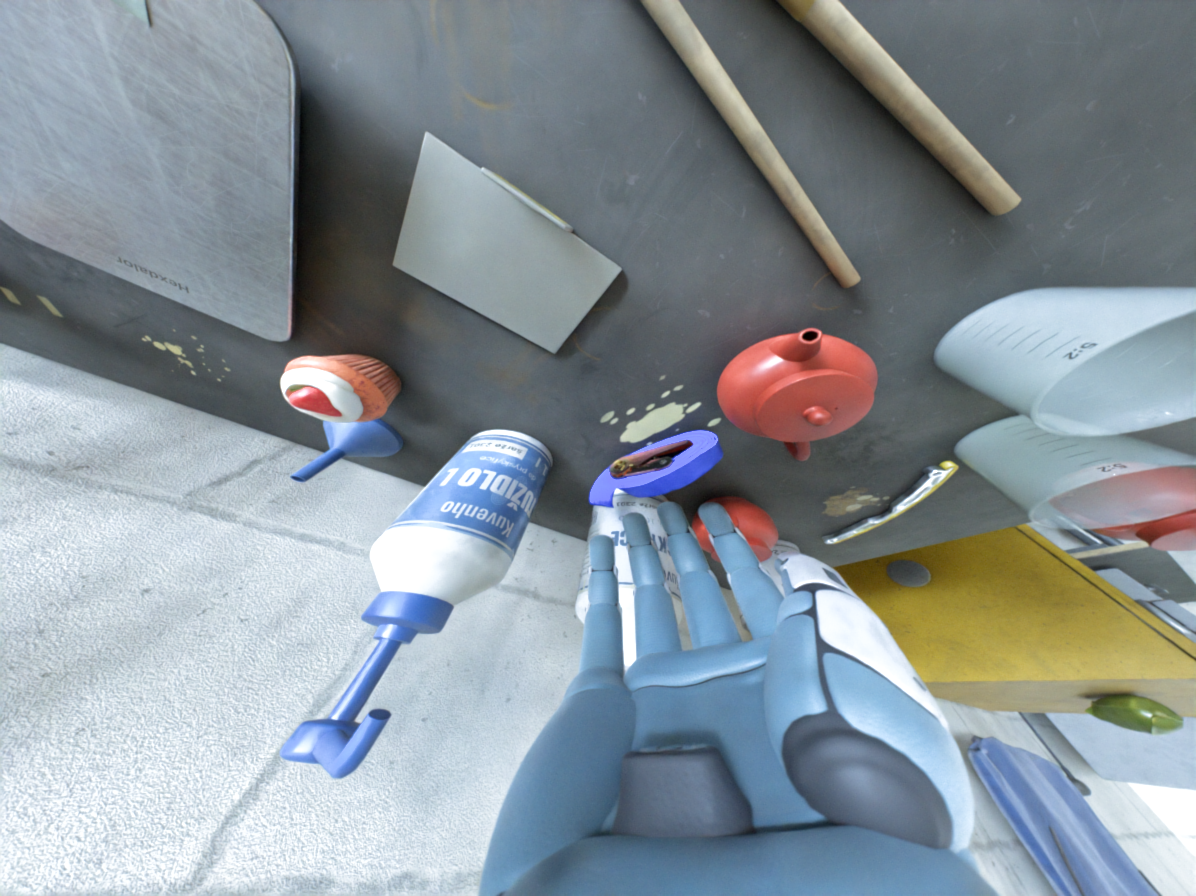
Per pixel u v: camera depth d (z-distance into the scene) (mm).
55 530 245
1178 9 121
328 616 292
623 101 150
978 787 612
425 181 178
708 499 394
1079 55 130
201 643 243
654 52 139
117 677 214
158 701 216
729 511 347
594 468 367
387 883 213
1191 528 241
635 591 142
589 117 155
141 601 242
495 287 219
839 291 204
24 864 163
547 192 179
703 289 210
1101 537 982
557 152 166
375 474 416
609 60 142
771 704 53
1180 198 159
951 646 630
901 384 251
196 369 304
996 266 187
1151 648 477
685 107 150
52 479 263
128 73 147
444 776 260
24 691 194
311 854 206
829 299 208
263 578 288
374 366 265
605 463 358
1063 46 129
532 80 148
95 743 195
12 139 169
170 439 325
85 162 174
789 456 324
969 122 146
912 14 126
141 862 178
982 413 265
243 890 187
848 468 330
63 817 175
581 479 385
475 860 238
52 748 187
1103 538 978
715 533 152
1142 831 842
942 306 206
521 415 313
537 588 422
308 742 139
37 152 172
